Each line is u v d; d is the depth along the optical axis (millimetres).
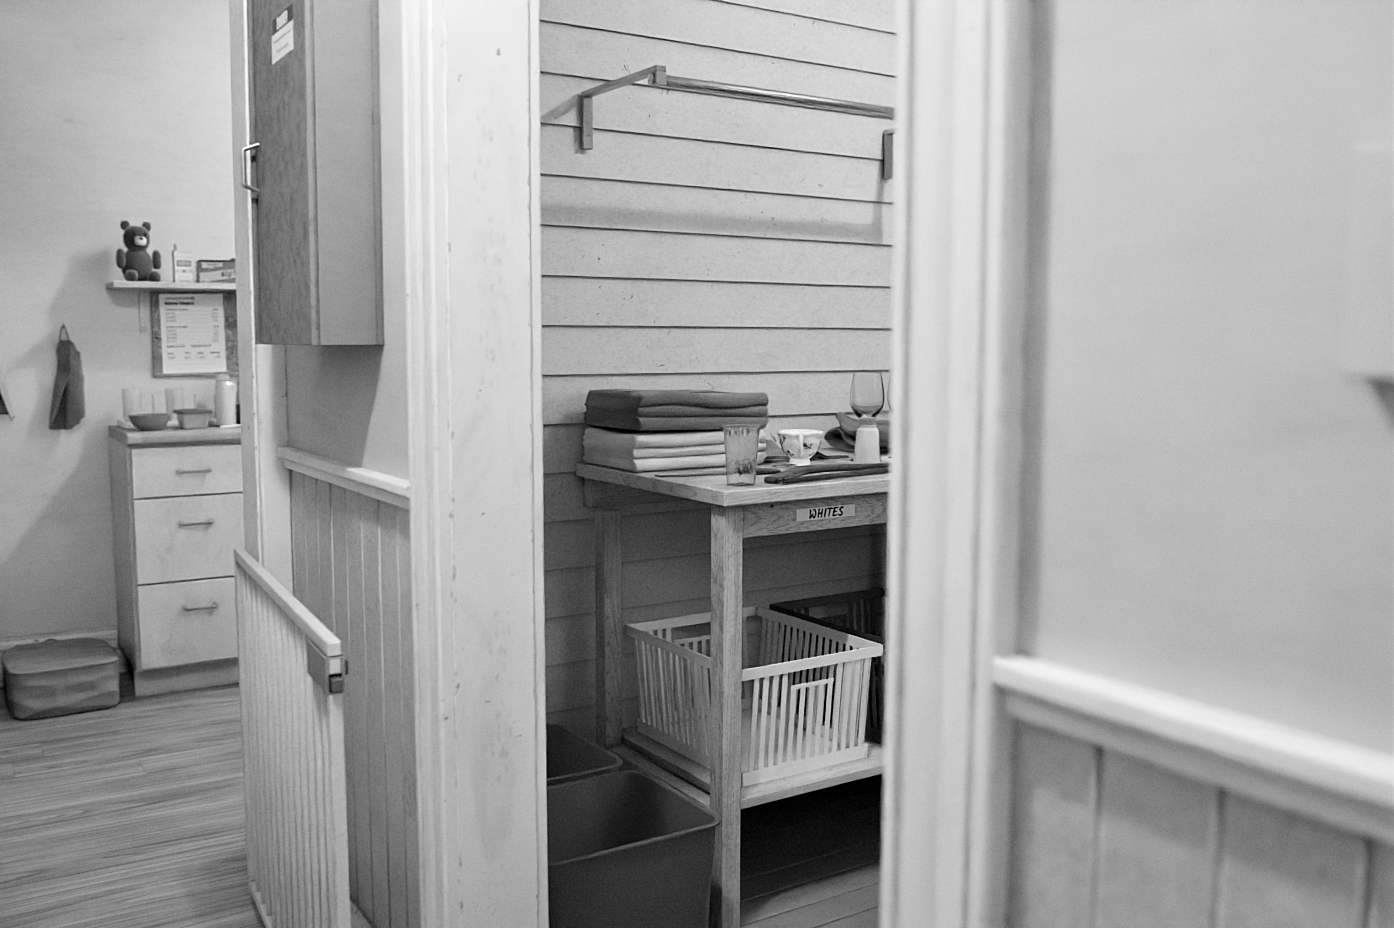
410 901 1922
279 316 1999
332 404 2126
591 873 1994
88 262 4114
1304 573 649
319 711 1814
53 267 4056
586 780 2323
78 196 4079
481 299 1672
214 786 3194
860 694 2655
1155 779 737
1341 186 621
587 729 2845
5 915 2453
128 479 3858
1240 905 691
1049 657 802
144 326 4224
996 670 810
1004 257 791
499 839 1757
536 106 1697
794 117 3022
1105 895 773
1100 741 757
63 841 2826
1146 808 744
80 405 4084
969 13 806
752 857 2779
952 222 836
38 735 3585
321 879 1839
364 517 2009
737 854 2385
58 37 4001
